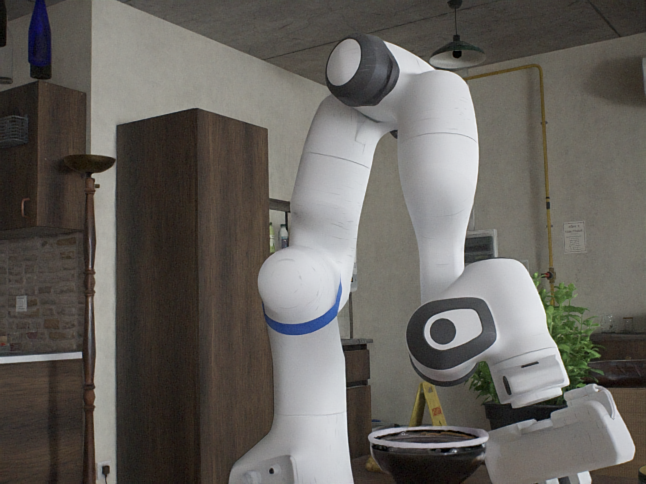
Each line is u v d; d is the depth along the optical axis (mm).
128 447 4075
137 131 4194
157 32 4620
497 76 5635
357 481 1373
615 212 5124
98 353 4088
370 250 6114
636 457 1761
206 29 4844
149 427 4002
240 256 4166
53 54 4374
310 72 5750
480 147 5670
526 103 5503
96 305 4100
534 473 966
